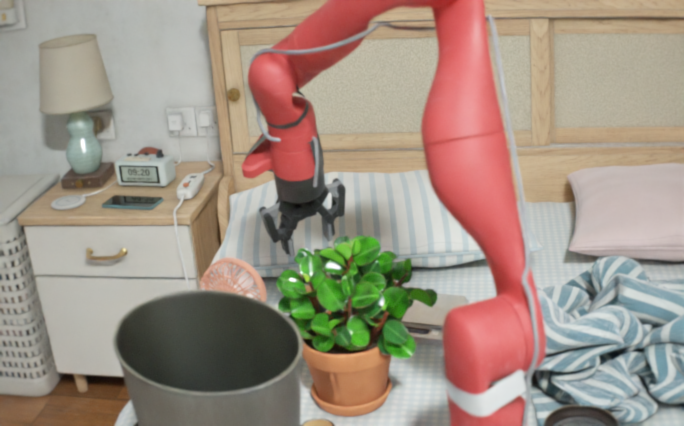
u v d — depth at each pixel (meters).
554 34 2.068
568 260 1.816
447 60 0.981
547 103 2.110
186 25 2.377
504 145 0.963
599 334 1.266
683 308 1.291
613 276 1.409
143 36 2.405
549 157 2.152
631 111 2.105
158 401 0.944
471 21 0.971
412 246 1.760
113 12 2.392
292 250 1.423
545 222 2.009
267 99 1.209
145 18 2.386
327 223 1.430
